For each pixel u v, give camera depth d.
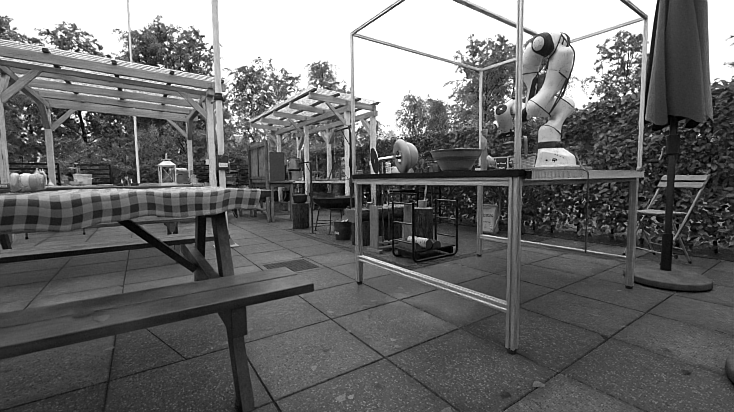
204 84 5.252
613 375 1.308
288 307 2.058
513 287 1.450
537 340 1.600
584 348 1.518
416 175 1.896
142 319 0.837
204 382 1.300
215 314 1.964
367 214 3.864
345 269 2.908
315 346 1.572
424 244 3.200
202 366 1.413
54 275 2.834
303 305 2.088
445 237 4.402
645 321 1.786
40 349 0.732
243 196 1.327
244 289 1.046
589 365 1.380
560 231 4.718
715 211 3.117
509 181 1.438
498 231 4.826
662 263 2.437
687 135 3.241
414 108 37.708
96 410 1.145
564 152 1.762
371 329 1.743
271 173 6.117
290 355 1.494
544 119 4.378
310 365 1.412
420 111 37.119
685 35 2.185
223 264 1.287
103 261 3.312
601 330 1.691
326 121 8.905
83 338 0.773
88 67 4.450
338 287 2.427
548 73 1.755
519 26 1.352
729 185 3.116
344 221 4.447
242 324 0.986
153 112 7.553
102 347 1.585
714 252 3.301
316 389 1.249
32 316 0.852
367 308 2.026
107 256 3.533
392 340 1.618
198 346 1.586
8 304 2.159
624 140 4.020
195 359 1.469
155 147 19.693
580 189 4.217
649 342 1.561
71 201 1.024
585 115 4.017
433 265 3.001
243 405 1.132
